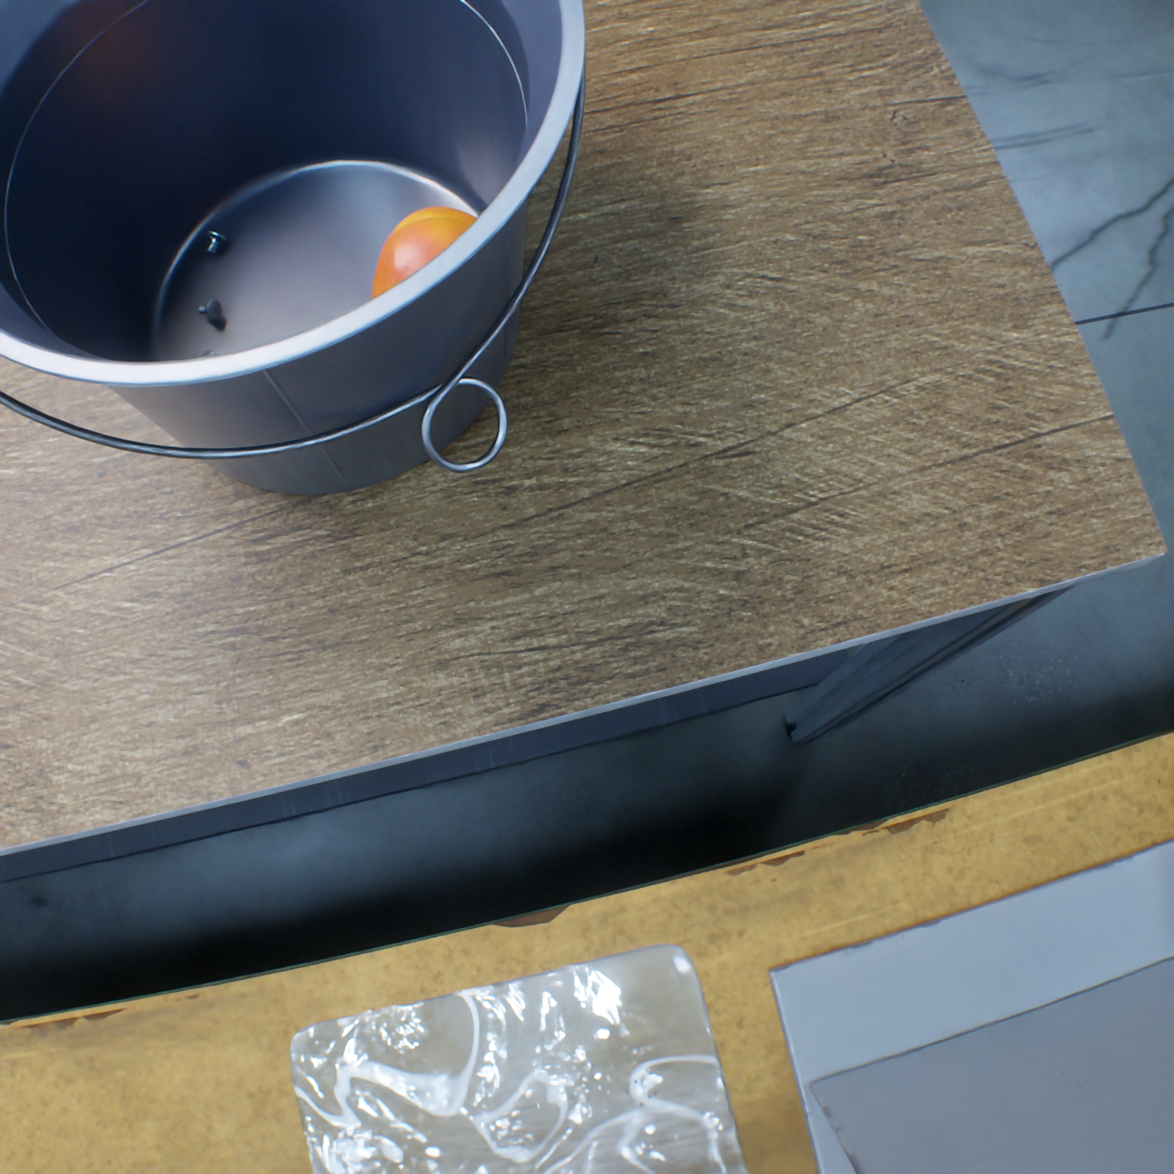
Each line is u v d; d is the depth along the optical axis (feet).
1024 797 1.862
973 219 2.105
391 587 1.913
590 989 1.790
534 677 1.865
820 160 2.146
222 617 1.903
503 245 1.527
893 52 2.227
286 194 2.131
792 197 2.121
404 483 1.965
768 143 2.158
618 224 2.107
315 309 2.055
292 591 1.914
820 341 2.031
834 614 1.886
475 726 1.844
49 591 1.922
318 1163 1.713
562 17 1.345
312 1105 1.741
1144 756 1.876
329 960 1.827
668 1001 1.782
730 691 4.065
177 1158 1.715
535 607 1.899
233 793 1.818
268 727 1.848
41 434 2.009
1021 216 2.107
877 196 2.120
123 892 4.637
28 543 1.948
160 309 2.062
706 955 1.803
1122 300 5.368
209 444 1.686
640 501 1.948
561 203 1.619
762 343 2.031
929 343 2.028
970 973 1.745
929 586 1.897
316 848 4.686
